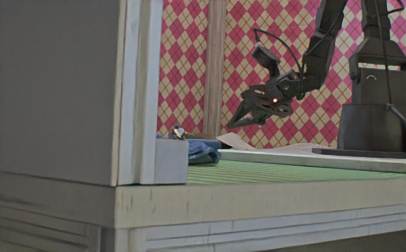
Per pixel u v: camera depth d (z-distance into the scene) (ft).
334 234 2.776
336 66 7.204
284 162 3.852
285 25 7.613
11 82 2.282
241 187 2.336
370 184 2.886
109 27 1.995
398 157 3.861
